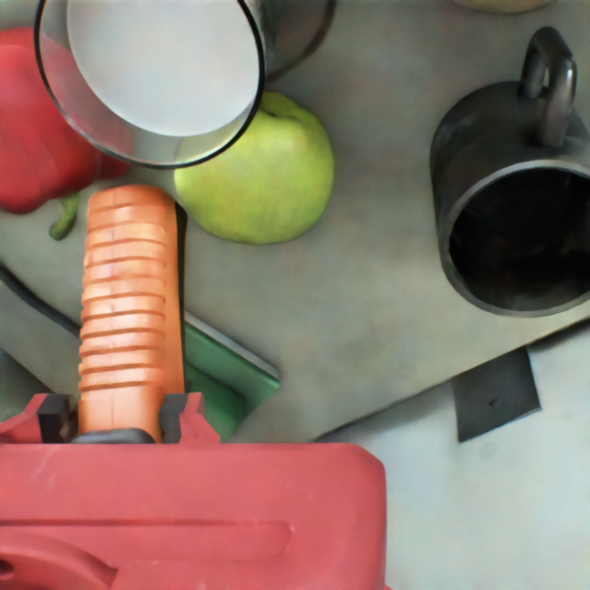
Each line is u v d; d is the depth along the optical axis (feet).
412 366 1.585
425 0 1.145
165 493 0.710
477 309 1.478
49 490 0.719
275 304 1.527
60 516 0.685
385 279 1.460
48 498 0.709
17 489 0.722
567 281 1.105
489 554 1.361
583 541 1.259
